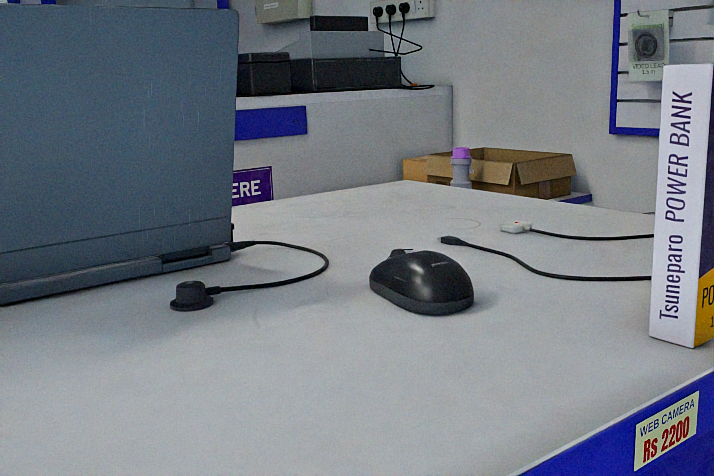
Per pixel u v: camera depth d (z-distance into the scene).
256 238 0.780
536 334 0.468
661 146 0.428
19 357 0.463
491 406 0.370
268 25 3.432
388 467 0.317
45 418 0.376
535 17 2.180
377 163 2.359
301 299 0.560
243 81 2.131
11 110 0.517
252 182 2.089
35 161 0.541
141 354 0.460
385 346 0.457
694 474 0.604
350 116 2.264
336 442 0.340
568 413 0.360
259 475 0.314
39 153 0.540
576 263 0.632
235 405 0.383
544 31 2.162
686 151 0.416
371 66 2.333
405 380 0.406
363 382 0.405
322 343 0.467
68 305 0.568
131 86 0.563
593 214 0.837
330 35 2.279
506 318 0.500
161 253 0.638
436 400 0.380
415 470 0.314
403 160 2.370
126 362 0.448
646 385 0.388
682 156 0.418
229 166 0.645
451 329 0.483
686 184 0.419
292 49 2.327
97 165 0.571
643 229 0.752
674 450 0.386
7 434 0.361
